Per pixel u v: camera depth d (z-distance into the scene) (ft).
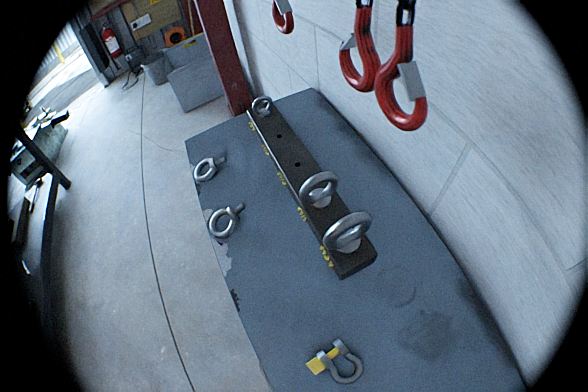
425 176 1.262
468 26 0.582
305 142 1.720
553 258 0.595
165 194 4.211
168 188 4.272
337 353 1.004
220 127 1.895
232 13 3.466
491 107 0.683
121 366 2.668
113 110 6.198
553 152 0.500
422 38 0.810
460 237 1.159
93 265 3.589
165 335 2.964
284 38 2.116
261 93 4.281
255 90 4.683
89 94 7.538
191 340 2.930
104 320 3.057
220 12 3.005
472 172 0.919
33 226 3.349
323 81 1.869
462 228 1.119
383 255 1.282
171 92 6.007
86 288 3.355
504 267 0.888
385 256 1.278
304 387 0.983
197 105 5.408
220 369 2.719
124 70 7.647
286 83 2.735
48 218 3.549
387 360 1.010
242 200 1.532
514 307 0.858
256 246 1.375
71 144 5.788
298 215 1.447
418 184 1.356
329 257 1.235
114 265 3.569
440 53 0.773
